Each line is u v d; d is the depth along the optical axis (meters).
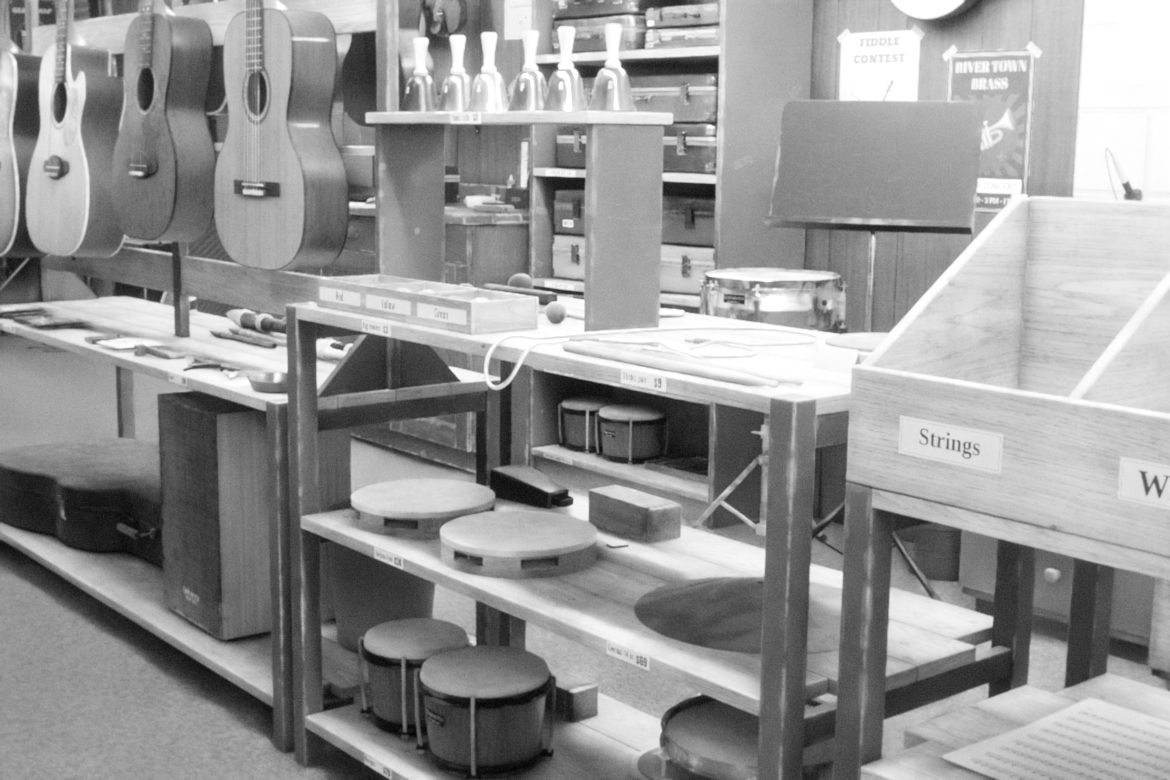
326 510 3.120
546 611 2.164
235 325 3.800
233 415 3.055
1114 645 3.419
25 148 3.819
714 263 4.378
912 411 1.610
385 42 2.764
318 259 2.842
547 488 2.768
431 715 2.500
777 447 1.768
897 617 2.157
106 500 3.751
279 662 2.801
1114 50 3.735
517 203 5.247
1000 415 1.524
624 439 4.890
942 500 1.591
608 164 2.275
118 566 3.673
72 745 2.846
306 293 3.080
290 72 2.762
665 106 4.567
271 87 2.821
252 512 3.110
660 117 2.322
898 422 1.626
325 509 3.114
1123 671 3.326
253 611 3.143
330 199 2.791
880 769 1.706
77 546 3.795
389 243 2.746
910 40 4.212
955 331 1.760
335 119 6.629
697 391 1.865
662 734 2.149
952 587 3.944
